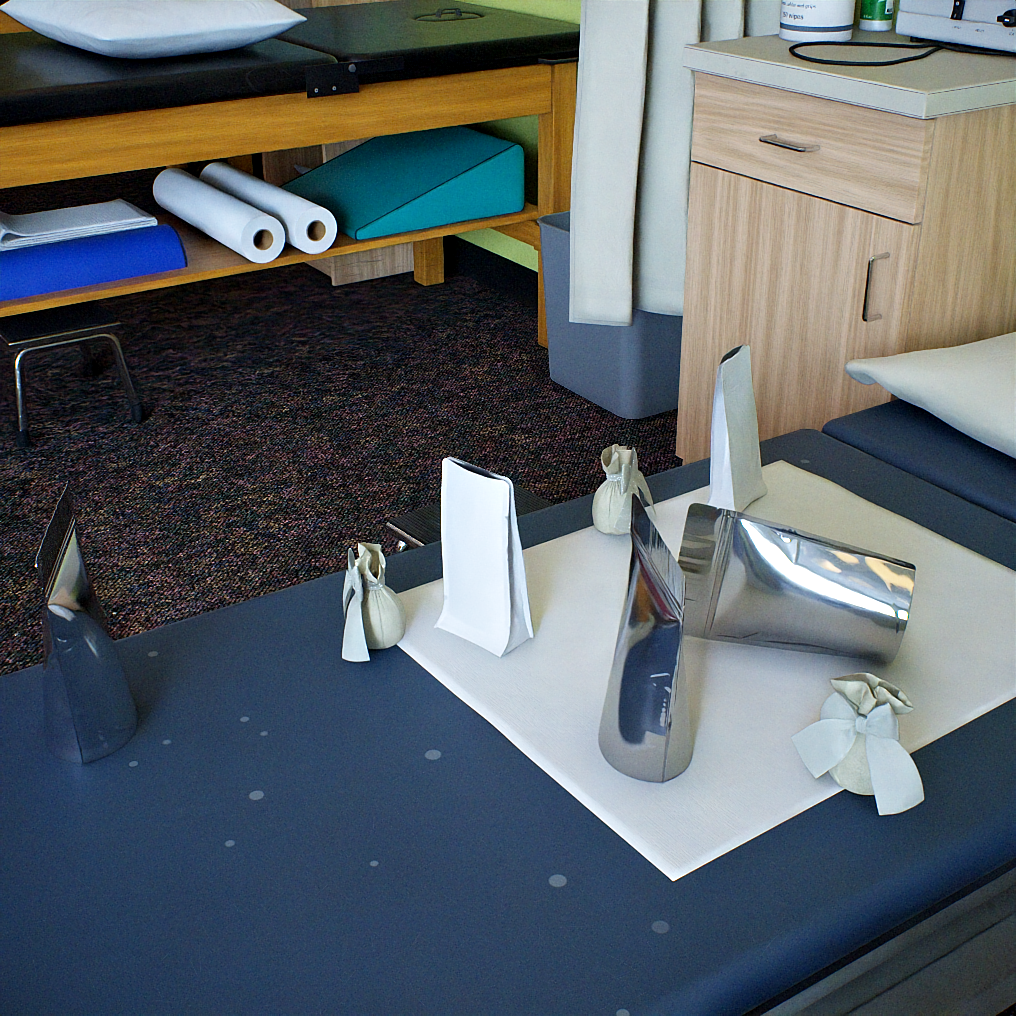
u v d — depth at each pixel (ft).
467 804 3.737
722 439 5.150
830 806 3.719
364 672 4.313
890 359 6.096
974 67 6.663
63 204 15.382
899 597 4.128
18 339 9.264
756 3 7.960
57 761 3.919
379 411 10.016
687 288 7.983
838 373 7.121
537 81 10.045
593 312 8.348
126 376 9.760
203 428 9.761
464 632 4.484
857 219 6.737
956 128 6.356
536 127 11.371
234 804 3.744
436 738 4.004
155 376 10.668
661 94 7.896
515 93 9.981
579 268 8.248
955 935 4.948
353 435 9.634
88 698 3.834
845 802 3.734
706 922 3.335
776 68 6.844
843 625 4.193
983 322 7.033
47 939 3.299
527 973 3.193
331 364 10.874
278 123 9.065
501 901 3.404
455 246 12.985
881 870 3.494
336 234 10.291
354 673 4.309
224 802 3.752
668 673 3.609
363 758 3.922
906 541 5.054
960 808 3.708
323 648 4.439
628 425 9.757
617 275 8.195
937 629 4.513
